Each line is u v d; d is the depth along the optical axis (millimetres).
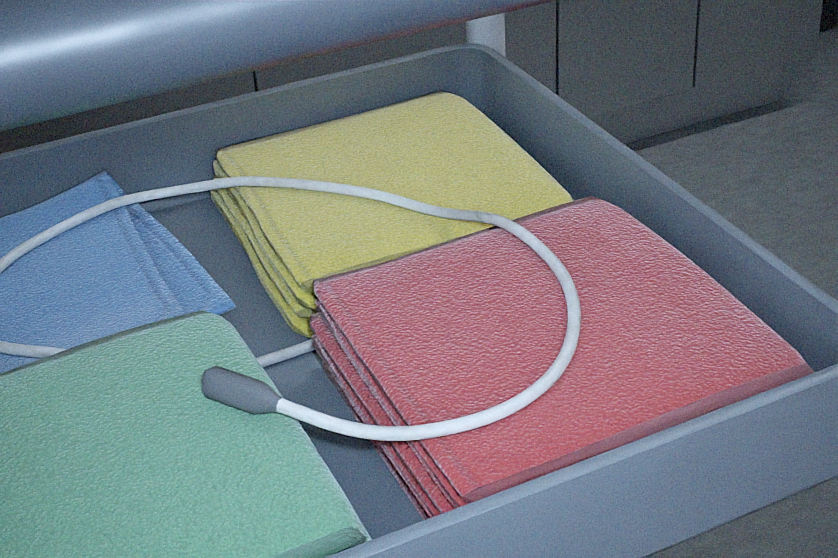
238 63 254
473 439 430
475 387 455
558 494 405
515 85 684
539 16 2095
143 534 399
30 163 638
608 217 553
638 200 592
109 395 464
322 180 633
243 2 247
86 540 399
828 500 1561
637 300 496
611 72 2222
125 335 500
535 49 2125
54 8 236
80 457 434
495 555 407
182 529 400
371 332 488
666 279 508
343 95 698
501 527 401
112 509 410
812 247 2064
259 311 587
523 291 506
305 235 586
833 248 2058
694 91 2431
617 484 416
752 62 2357
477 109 693
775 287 506
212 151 680
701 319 482
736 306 489
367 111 702
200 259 631
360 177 633
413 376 462
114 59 240
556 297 500
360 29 262
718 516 452
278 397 440
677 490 433
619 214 555
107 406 458
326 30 258
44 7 236
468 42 737
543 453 423
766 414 433
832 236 2089
